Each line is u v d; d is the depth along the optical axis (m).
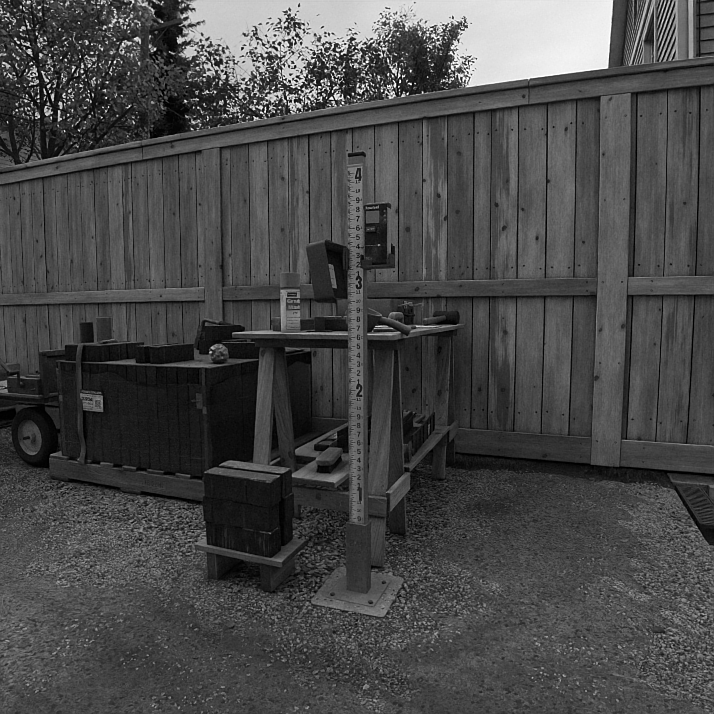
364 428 1.493
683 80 2.373
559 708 1.066
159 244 3.592
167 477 2.319
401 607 1.469
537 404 2.769
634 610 1.423
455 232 2.848
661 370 2.537
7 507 2.208
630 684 1.131
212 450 2.234
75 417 2.527
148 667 1.203
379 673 1.192
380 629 1.366
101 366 2.427
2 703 1.066
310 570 1.678
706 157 2.382
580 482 2.527
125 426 2.405
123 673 1.179
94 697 1.097
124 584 1.582
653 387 2.557
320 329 1.836
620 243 2.539
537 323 2.734
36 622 1.371
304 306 3.222
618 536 1.908
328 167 3.085
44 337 4.097
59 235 3.943
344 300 2.550
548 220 2.669
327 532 1.993
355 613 1.441
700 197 2.407
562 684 1.139
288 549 1.602
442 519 2.107
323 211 3.122
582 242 2.620
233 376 2.366
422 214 2.912
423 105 2.833
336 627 1.376
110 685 1.137
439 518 2.118
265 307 3.325
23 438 2.775
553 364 2.722
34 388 2.660
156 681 1.155
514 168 2.706
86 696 1.100
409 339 2.996
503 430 2.847
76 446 2.537
